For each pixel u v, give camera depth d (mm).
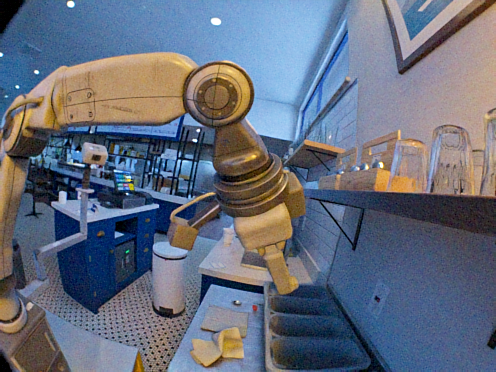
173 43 1896
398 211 184
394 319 378
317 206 1422
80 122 108
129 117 116
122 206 1588
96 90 96
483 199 73
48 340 136
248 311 709
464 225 89
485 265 163
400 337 322
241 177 153
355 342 434
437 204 125
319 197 515
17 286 544
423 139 412
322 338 463
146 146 5833
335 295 753
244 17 1438
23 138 76
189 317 1623
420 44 340
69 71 79
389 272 478
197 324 555
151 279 2096
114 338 945
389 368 288
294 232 2073
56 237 1050
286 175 178
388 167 411
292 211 192
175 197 3771
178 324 1464
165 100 114
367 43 749
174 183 4149
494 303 107
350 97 1016
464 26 138
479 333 108
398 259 454
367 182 405
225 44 1954
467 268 208
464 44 171
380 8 534
